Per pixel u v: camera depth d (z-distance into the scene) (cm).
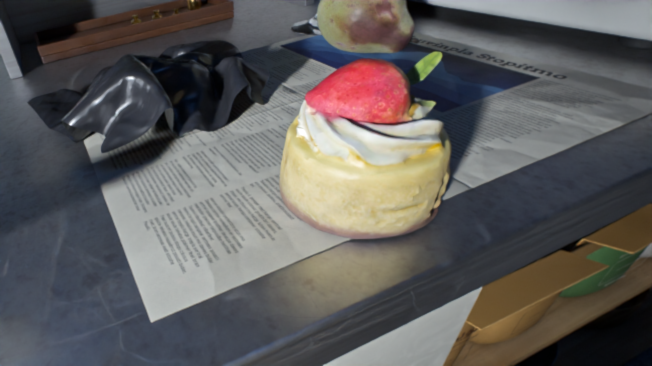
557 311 55.7
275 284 16.6
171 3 58.3
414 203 16.5
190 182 23.4
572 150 21.1
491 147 22.2
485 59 31.8
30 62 49.8
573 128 22.6
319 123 17.4
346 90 17.1
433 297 17.3
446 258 16.5
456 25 39.5
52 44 47.4
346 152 16.4
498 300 31.9
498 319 30.2
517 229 17.3
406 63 33.3
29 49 55.3
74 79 42.0
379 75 16.8
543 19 33.1
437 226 18.0
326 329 15.1
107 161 26.8
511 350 52.2
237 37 46.4
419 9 45.6
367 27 32.6
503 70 29.8
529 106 25.2
